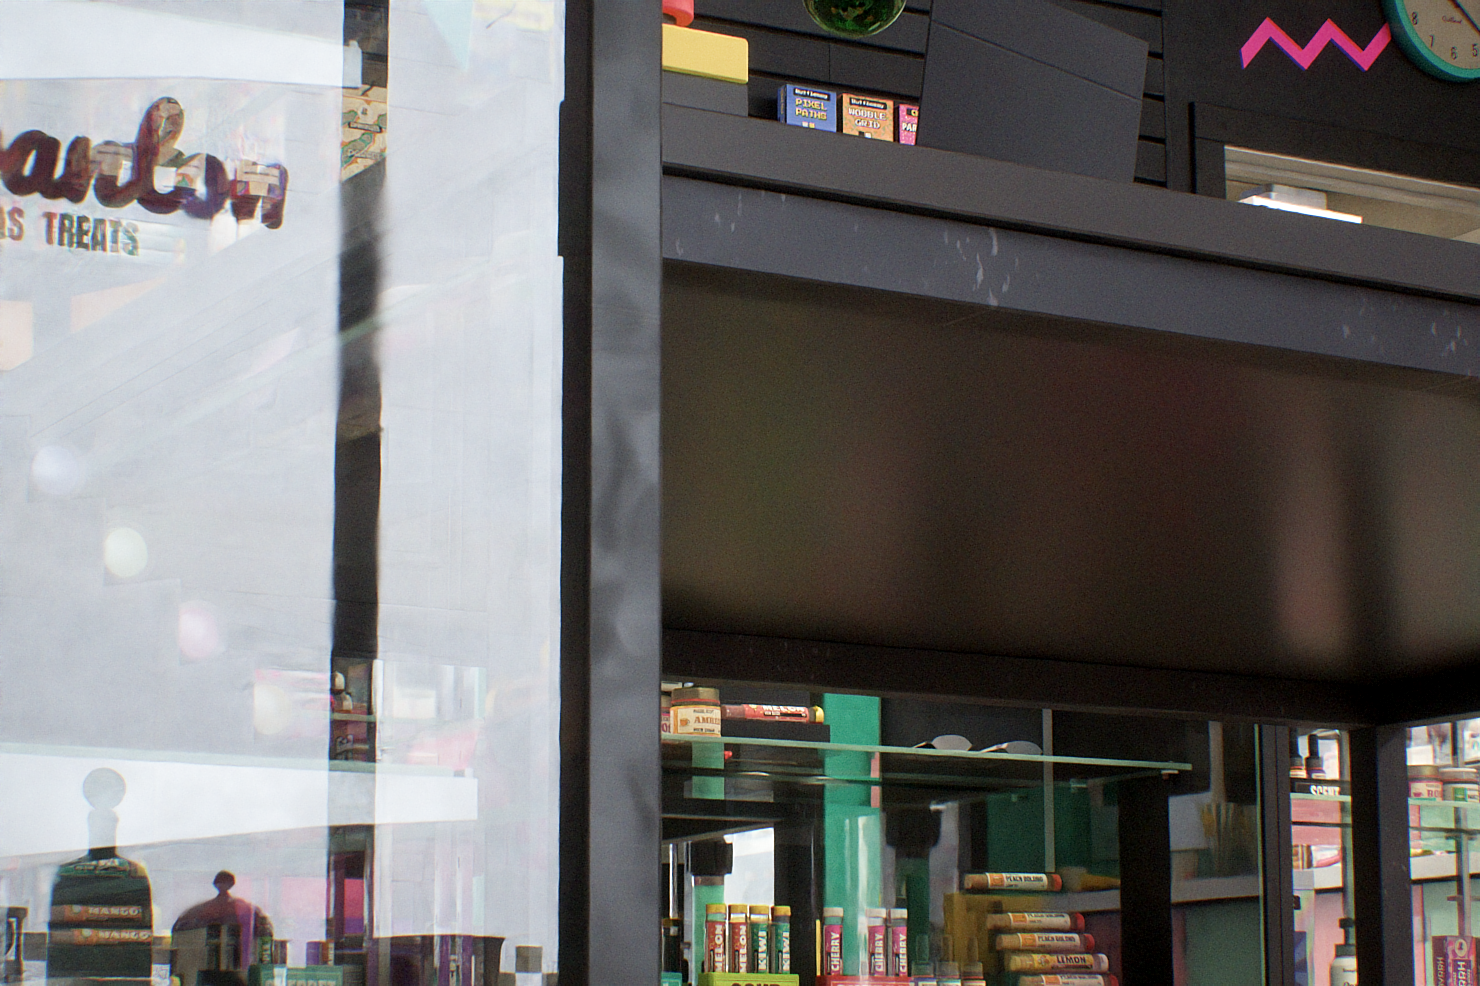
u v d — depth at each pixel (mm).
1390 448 2163
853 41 5535
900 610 2840
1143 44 2309
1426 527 2452
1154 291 1666
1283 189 3947
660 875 951
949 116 2157
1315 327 1717
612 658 955
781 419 2069
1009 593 2751
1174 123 5858
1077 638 3008
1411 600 2797
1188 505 2361
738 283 1564
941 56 2149
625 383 972
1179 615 2874
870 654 3037
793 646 2996
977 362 1915
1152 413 2054
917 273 1593
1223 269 1692
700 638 2948
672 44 1586
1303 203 3960
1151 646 3061
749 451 2167
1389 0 6116
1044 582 2696
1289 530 2463
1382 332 1741
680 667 2932
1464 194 6201
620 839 947
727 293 1583
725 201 1544
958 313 1623
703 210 1537
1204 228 1677
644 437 972
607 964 938
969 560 2589
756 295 1587
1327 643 3047
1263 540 2505
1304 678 3287
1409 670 3233
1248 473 2245
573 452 969
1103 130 2279
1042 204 1626
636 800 951
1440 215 7763
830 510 2376
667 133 1522
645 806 952
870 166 1577
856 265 1576
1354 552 2559
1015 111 2207
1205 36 5925
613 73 987
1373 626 2943
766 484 2279
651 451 972
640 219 983
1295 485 2288
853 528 2448
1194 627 2944
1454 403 2028
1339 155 6013
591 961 936
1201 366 1927
